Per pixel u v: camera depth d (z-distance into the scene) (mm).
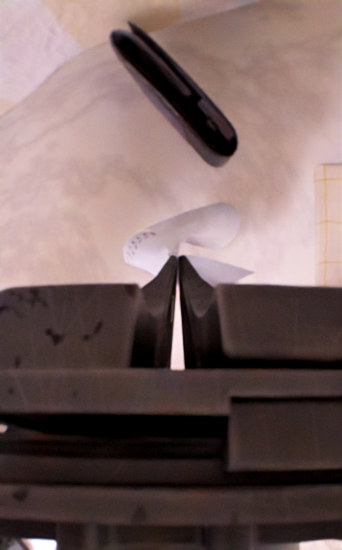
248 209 259
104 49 200
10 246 280
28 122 229
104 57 204
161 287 103
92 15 115
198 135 167
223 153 215
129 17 127
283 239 269
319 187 245
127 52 153
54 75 210
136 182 252
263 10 180
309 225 262
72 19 113
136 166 246
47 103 221
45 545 479
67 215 266
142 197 258
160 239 151
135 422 58
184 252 279
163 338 79
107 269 288
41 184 254
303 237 267
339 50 191
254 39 193
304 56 196
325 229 261
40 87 215
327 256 271
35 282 296
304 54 196
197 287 103
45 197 259
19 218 268
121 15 123
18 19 95
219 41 196
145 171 248
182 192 255
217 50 199
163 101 143
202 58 203
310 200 252
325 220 257
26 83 151
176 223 158
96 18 119
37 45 121
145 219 267
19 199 260
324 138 227
